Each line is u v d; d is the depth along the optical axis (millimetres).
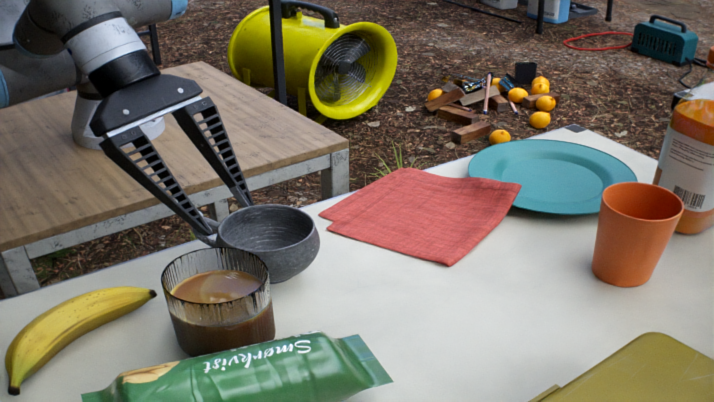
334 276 701
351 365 533
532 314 649
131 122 655
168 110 683
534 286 685
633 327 629
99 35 630
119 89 645
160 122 1028
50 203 868
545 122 2420
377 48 2425
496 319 644
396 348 612
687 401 452
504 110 2581
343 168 1038
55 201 873
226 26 3477
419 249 733
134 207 876
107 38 632
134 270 708
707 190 712
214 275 615
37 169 946
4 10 806
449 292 679
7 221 832
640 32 3115
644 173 878
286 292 680
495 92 2556
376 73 2476
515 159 892
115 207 861
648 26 3061
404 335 627
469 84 2682
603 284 685
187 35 3364
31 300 663
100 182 913
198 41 3282
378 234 757
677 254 726
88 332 626
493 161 876
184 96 686
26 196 883
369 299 671
